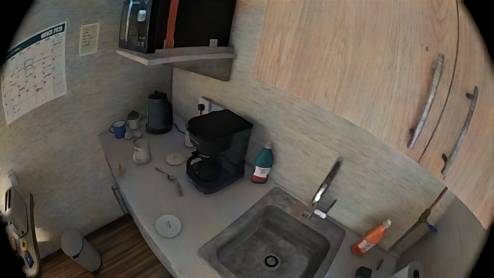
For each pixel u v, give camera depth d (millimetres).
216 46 708
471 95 98
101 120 887
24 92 318
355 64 263
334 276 498
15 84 227
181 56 577
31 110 407
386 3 171
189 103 1144
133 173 748
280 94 721
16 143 330
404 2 144
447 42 114
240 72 807
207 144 623
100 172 1009
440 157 191
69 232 715
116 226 1269
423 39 153
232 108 915
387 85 237
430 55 156
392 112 246
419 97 200
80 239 740
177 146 980
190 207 682
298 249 759
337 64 285
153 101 939
